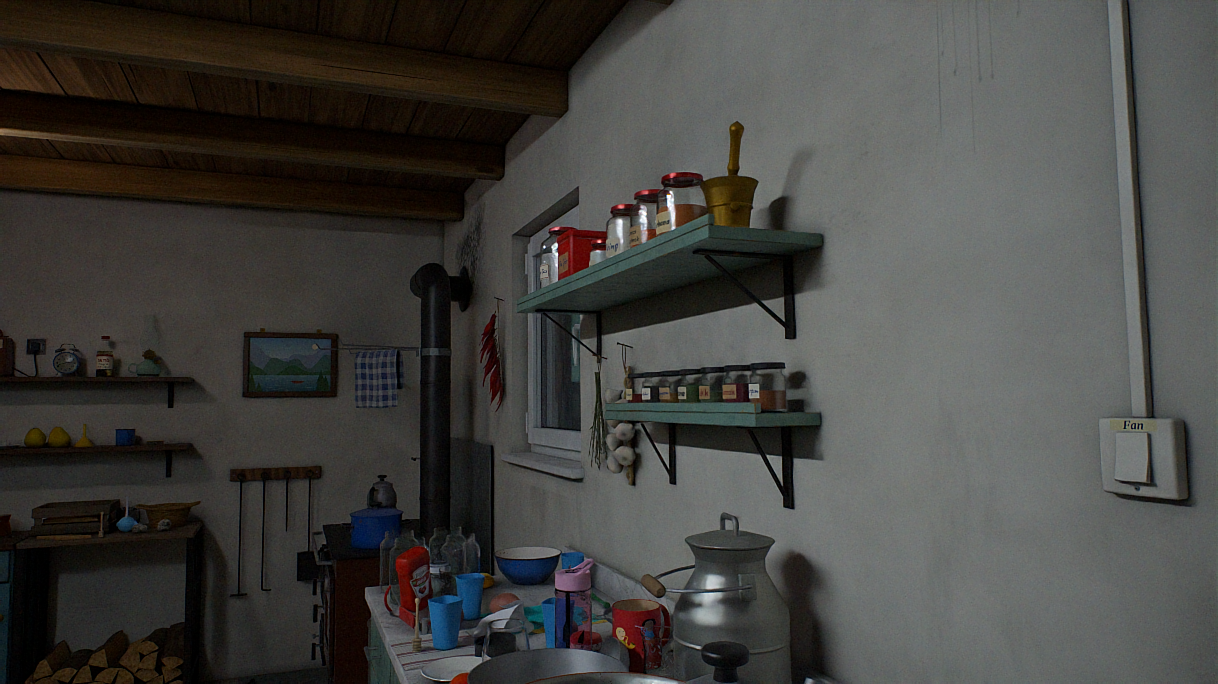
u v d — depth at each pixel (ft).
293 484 13.986
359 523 10.904
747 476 5.140
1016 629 3.242
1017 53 3.288
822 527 4.417
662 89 6.417
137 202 13.417
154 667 11.950
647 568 6.517
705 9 5.774
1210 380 2.580
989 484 3.379
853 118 4.237
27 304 12.741
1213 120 2.585
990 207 3.400
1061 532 3.063
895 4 3.957
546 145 9.284
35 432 12.316
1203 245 2.607
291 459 14.004
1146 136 2.787
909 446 3.815
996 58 3.385
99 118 9.299
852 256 4.224
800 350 4.635
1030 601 3.184
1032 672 3.170
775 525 4.838
